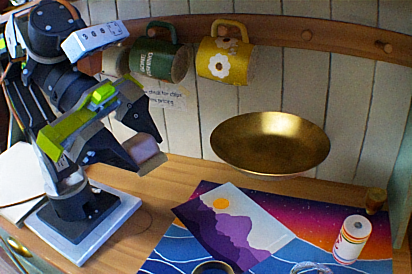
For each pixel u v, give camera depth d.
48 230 0.509
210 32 0.523
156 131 0.368
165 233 0.516
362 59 0.432
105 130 0.300
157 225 0.536
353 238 0.341
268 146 0.497
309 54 0.478
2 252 1.303
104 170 0.713
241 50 0.445
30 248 0.490
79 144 0.276
